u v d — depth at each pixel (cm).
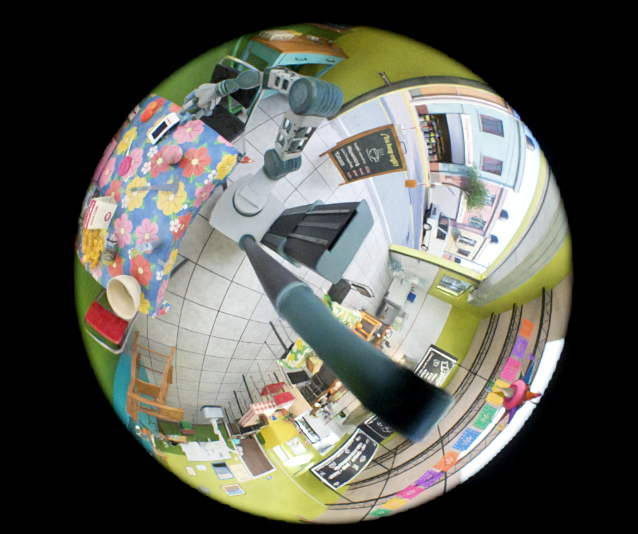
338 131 105.6
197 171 20.4
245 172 75.9
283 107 55.9
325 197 140.3
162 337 54.2
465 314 270.5
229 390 131.1
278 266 17.6
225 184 52.3
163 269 22.9
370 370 5.3
